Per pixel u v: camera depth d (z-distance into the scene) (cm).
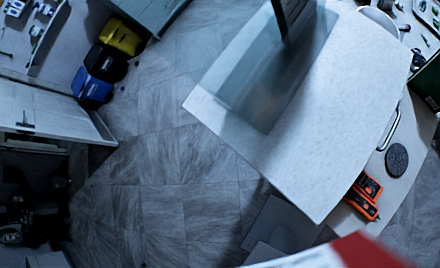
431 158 63.1
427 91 23.4
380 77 16.2
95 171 196.6
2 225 131.9
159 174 155.5
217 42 144.6
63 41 136.1
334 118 19.1
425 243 54.3
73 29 135.9
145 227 158.0
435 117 24.6
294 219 107.7
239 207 125.3
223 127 25.1
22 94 112.4
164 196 151.6
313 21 20.5
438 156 58.9
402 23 28.5
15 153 152.9
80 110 180.2
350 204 37.4
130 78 184.6
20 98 106.5
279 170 21.6
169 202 149.1
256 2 132.5
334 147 18.9
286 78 22.0
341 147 18.5
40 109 122.1
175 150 150.9
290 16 16.8
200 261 132.7
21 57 106.7
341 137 18.6
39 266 168.8
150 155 161.4
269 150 22.3
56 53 138.3
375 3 33.1
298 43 21.5
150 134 163.6
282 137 21.8
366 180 34.2
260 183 121.1
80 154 216.0
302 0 16.3
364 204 33.6
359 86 17.7
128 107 180.2
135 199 165.2
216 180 134.3
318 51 20.2
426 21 20.3
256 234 116.9
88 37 155.9
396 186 31.3
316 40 20.3
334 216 39.0
